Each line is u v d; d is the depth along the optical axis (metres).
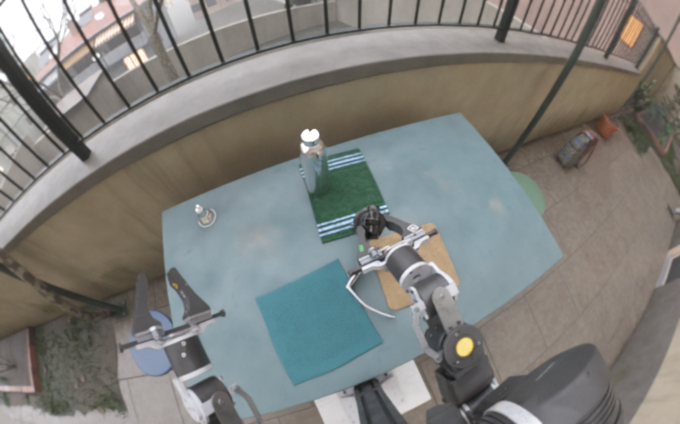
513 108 1.240
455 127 0.847
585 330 1.081
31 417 0.660
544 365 0.165
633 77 1.365
